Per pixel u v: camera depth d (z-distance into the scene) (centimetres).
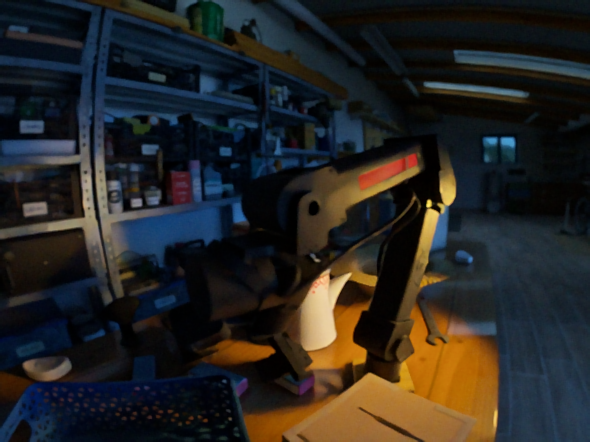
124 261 136.3
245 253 20.2
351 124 385.4
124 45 118.8
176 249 151.6
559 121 416.5
